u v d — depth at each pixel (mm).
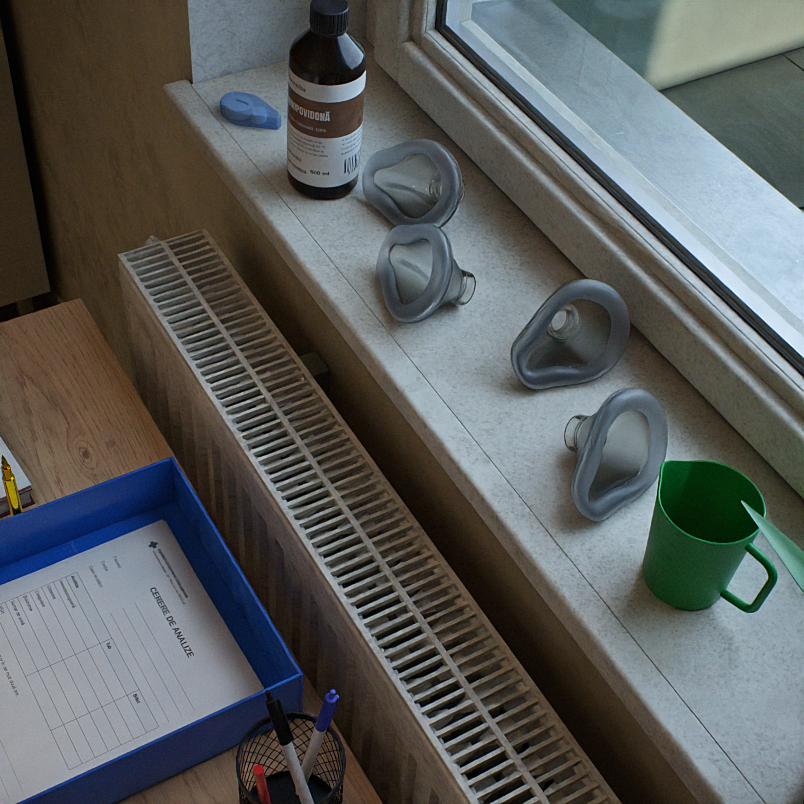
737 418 1020
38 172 2174
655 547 899
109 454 1256
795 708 875
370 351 1086
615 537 966
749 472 1017
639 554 956
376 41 1340
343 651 1073
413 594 1127
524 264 1172
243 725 1033
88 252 2043
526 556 952
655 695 876
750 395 996
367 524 1154
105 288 2023
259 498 1138
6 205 2148
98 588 1137
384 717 1035
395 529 1090
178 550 1170
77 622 1112
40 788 1008
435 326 1109
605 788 940
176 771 1027
